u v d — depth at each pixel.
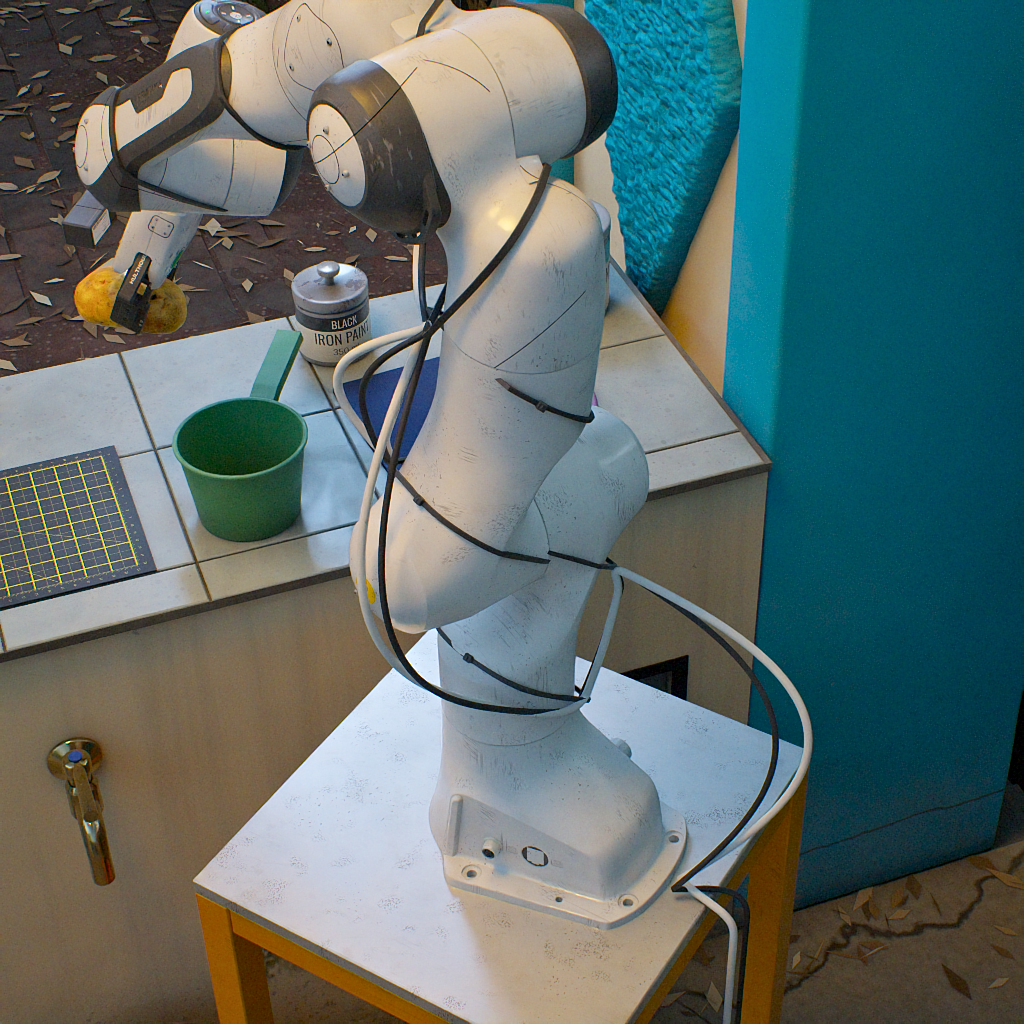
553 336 1.271
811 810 2.460
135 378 2.183
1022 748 2.609
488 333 1.274
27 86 3.644
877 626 2.287
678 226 2.221
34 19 3.878
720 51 2.007
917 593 2.277
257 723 2.027
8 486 2.031
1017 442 2.181
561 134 1.275
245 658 1.966
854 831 2.520
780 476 2.080
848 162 1.857
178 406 2.140
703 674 2.228
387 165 1.209
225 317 3.022
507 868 1.614
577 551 1.458
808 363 1.996
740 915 2.544
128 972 2.189
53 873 2.053
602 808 1.574
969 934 2.547
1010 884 2.609
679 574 2.115
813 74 1.782
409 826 1.668
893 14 1.773
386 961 1.557
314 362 2.194
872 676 2.340
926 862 2.621
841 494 2.130
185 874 2.125
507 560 1.402
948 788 2.536
